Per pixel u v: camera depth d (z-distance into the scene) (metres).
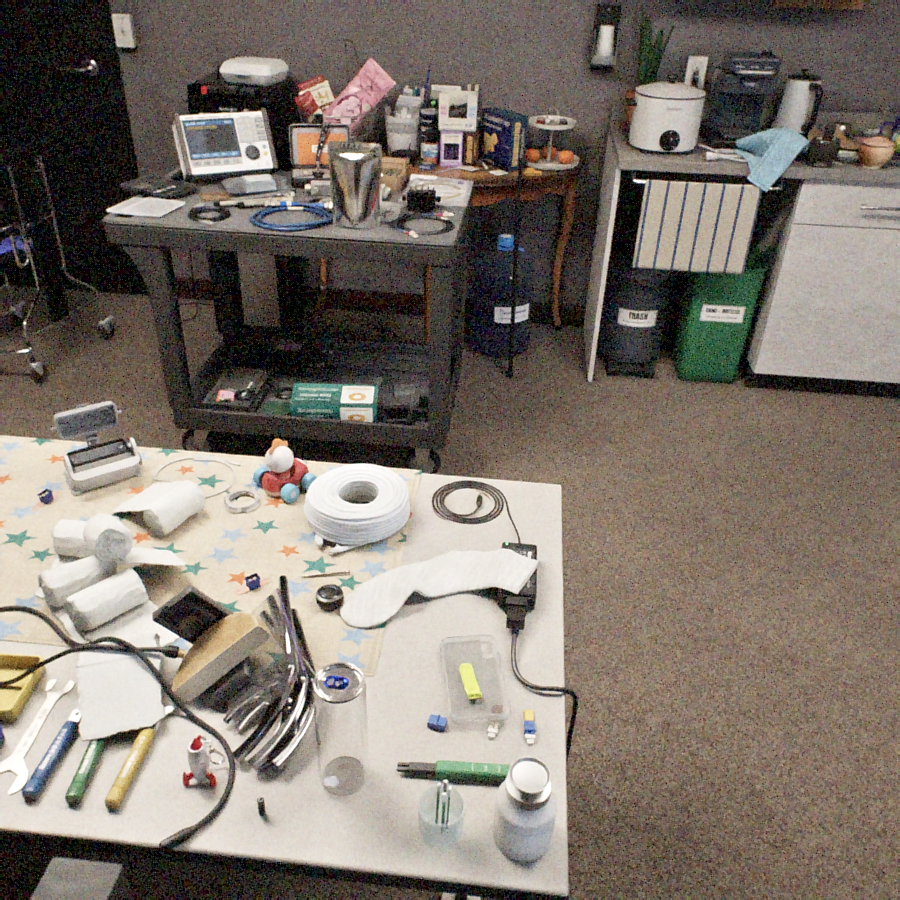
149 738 1.016
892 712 2.074
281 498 1.451
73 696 1.083
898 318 3.188
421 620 1.215
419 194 2.564
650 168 2.968
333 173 2.370
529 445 3.053
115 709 1.031
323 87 3.359
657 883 1.691
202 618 1.120
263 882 1.669
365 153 2.342
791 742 1.988
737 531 2.662
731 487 2.866
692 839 1.773
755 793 1.870
